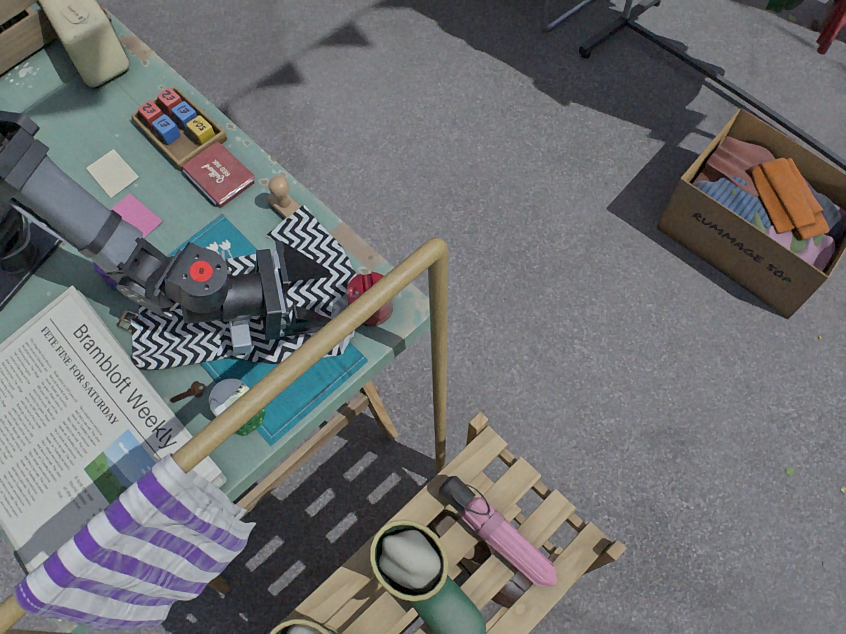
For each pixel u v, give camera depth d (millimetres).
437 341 855
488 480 1476
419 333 989
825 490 1574
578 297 1838
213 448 579
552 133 2109
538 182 2020
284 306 831
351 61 2277
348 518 1578
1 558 1529
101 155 1129
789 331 1777
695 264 1880
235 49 2326
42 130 1164
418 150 2085
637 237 1924
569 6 2398
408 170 2049
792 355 1745
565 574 1073
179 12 2440
